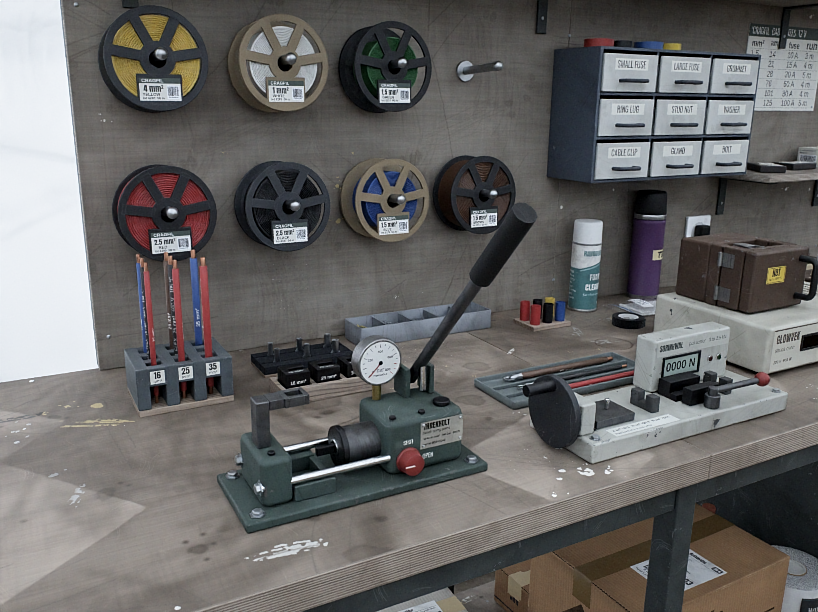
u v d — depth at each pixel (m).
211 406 1.157
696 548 1.479
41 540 0.804
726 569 1.412
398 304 1.558
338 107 1.394
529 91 1.588
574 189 1.710
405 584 0.859
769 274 1.335
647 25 1.698
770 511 1.714
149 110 1.215
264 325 1.426
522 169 1.627
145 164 1.256
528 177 1.640
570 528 0.970
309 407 1.157
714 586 1.362
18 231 1.538
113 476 0.941
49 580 0.738
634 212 1.784
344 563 0.771
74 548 0.791
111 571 0.753
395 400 0.966
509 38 1.534
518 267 1.686
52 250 1.577
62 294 1.603
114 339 1.299
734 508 1.802
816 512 1.612
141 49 1.131
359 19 1.373
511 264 1.675
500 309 1.690
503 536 0.866
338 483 0.906
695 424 1.067
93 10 1.166
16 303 1.562
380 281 1.525
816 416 1.145
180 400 1.153
